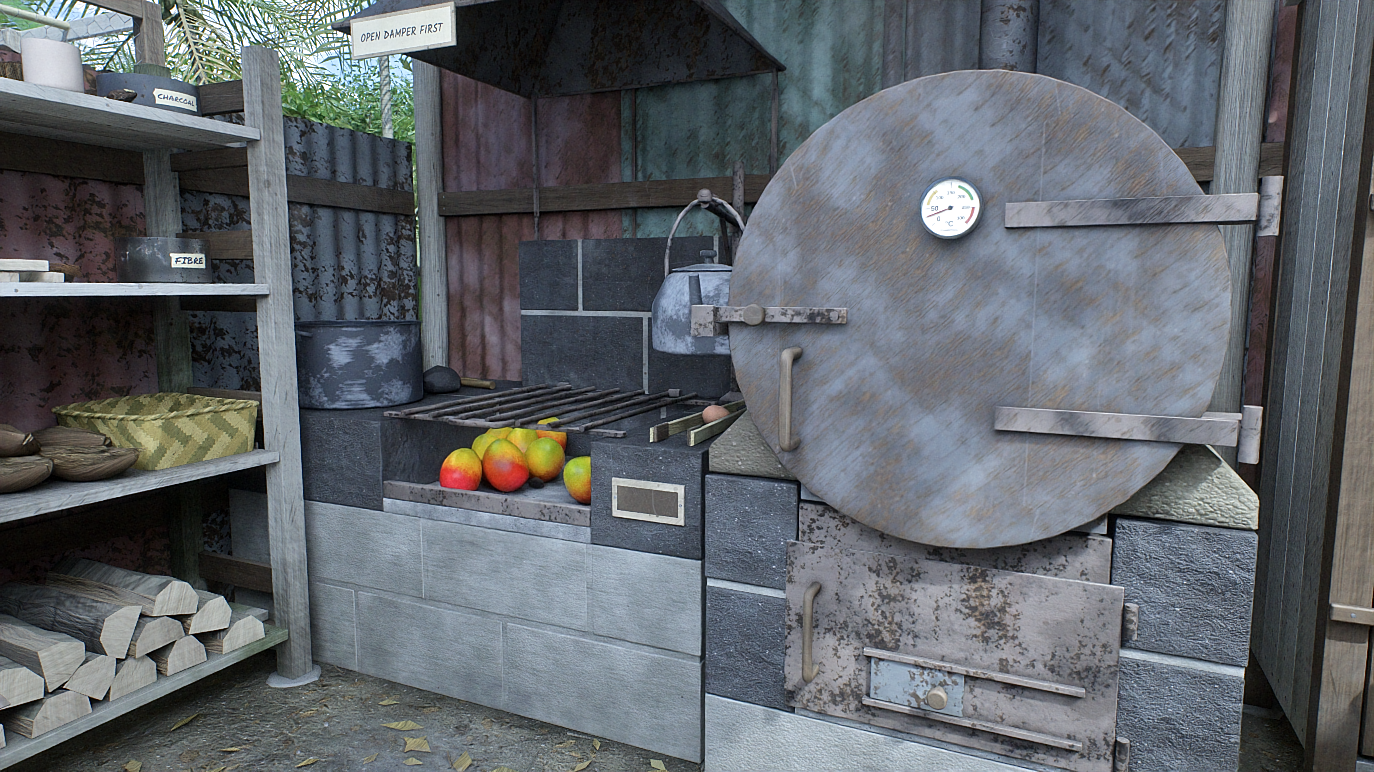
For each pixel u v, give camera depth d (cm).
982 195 101.5
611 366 224.9
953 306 104.3
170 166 185.2
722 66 211.5
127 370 185.3
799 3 212.4
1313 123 146.1
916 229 105.3
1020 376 101.9
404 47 165.3
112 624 148.7
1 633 143.6
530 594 163.1
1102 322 97.4
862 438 111.1
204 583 198.1
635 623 153.2
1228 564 98.1
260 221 170.6
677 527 147.1
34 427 169.4
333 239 234.9
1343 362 122.2
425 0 168.1
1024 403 102.0
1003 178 100.3
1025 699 108.8
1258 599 164.9
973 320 103.5
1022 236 100.1
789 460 115.6
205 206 200.7
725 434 125.4
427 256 262.3
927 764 116.2
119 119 147.7
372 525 179.5
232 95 174.5
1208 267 92.1
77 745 157.3
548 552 160.2
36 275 143.3
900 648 115.2
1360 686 122.6
